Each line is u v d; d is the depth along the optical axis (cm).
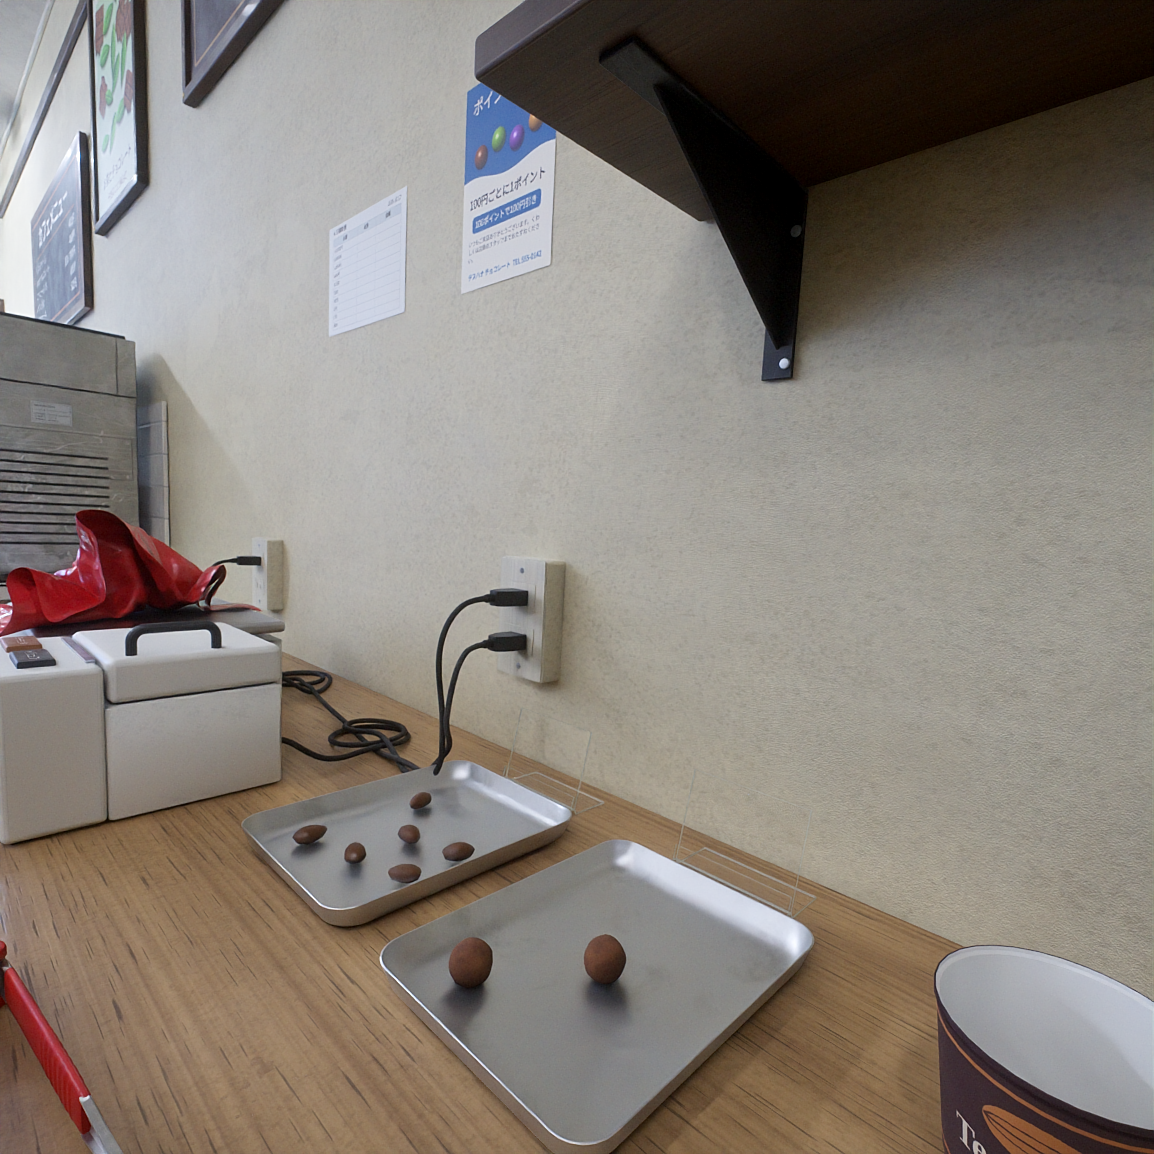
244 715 56.6
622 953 35.6
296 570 108.6
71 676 47.7
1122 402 35.1
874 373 43.8
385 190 84.5
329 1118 27.2
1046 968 29.3
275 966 36.0
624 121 39.6
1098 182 35.4
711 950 39.1
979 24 30.7
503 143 68.2
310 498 103.7
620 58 33.6
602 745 62.5
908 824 43.6
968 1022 29.4
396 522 86.3
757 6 30.3
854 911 44.3
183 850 47.4
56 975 34.4
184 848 47.6
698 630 54.4
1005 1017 29.6
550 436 65.5
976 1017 29.5
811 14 30.6
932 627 42.0
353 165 89.8
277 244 107.9
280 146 105.4
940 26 30.9
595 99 37.6
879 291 43.3
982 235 39.2
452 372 76.3
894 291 42.7
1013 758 39.3
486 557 73.5
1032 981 29.5
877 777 44.8
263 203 111.0
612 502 60.2
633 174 45.5
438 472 79.1
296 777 61.1
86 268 200.2
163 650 53.7
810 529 47.3
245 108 114.4
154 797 52.4
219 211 125.3
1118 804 36.0
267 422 114.1
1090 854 36.9
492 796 58.3
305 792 58.1
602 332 60.1
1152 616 34.6
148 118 154.2
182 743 53.4
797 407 47.6
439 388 78.2
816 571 47.2
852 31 31.5
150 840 48.5
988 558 39.7
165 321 152.3
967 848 41.2
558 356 64.2
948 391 40.8
